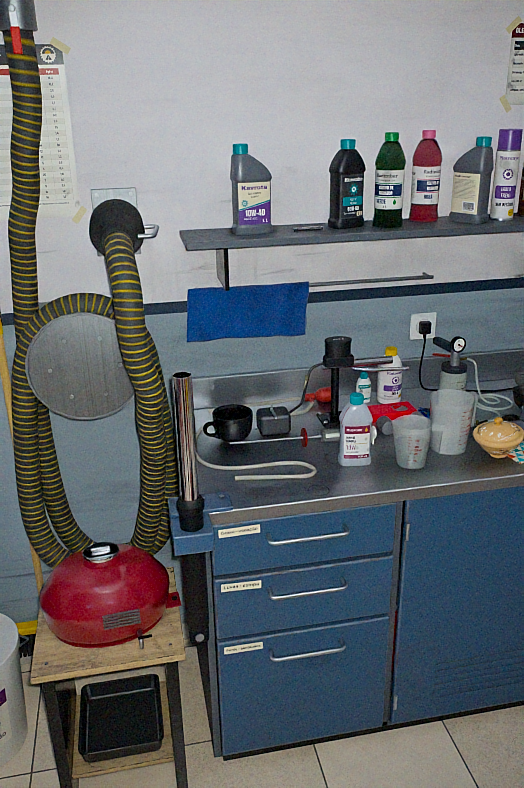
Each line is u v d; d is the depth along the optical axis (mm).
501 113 2047
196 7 1791
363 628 1884
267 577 1758
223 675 1849
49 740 2140
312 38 1872
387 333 2238
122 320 1609
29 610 2359
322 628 1857
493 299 2267
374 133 1997
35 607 2359
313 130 1961
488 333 2310
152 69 1824
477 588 1911
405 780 1995
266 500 1678
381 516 1758
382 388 2170
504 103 2035
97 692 2108
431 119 2014
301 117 1941
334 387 2058
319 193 2029
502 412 2112
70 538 2192
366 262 2136
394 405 2125
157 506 1945
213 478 1779
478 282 2234
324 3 1846
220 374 2178
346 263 2124
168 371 2140
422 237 2141
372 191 2058
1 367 1995
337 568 1791
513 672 2058
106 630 1736
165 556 2385
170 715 1872
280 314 2077
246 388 2180
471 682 2043
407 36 1917
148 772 2033
